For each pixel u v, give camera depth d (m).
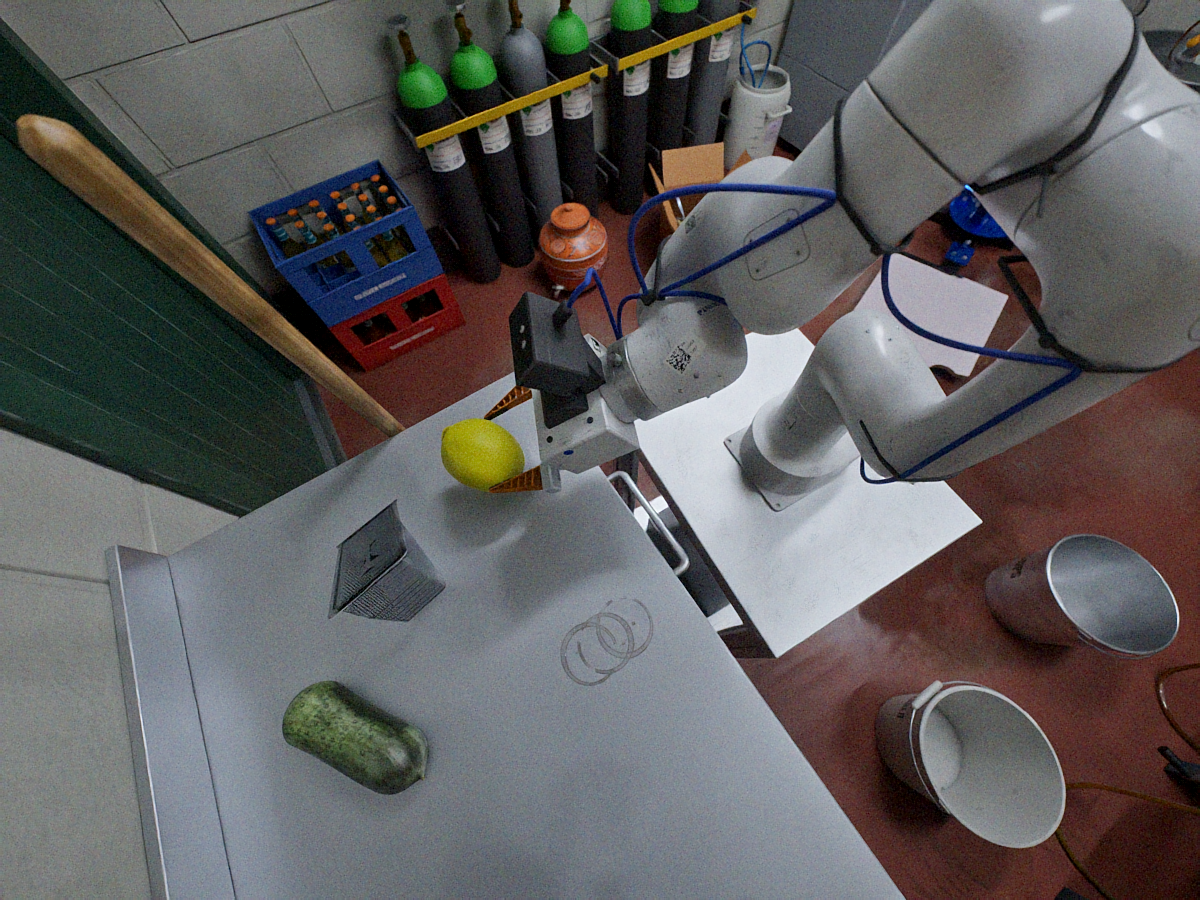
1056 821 0.882
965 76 0.193
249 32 1.119
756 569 0.583
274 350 1.605
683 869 0.387
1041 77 0.187
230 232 1.409
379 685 0.457
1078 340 0.226
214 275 0.290
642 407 0.376
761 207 0.275
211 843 0.394
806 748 1.162
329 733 0.396
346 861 0.396
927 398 0.365
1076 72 0.189
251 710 0.451
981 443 0.304
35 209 0.884
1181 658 1.224
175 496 0.613
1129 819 1.078
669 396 0.366
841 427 0.486
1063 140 0.221
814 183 0.245
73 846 0.322
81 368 0.763
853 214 0.235
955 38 0.192
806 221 0.253
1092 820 1.080
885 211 0.235
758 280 0.281
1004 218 0.258
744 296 0.292
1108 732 1.156
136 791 0.377
